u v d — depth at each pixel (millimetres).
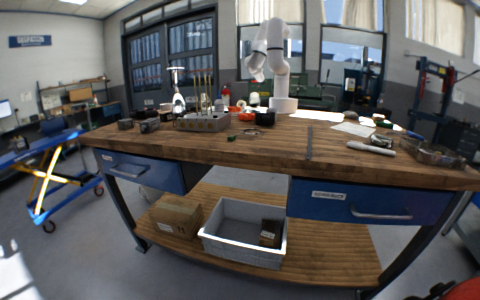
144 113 772
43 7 1124
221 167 2079
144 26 2523
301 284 620
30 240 685
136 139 470
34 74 1547
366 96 1904
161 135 499
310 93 2034
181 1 2280
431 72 1381
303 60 2296
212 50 2601
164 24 2549
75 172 1831
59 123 1043
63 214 1069
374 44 1870
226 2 2069
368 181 309
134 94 3421
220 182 1766
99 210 1220
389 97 2033
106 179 682
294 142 429
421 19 1343
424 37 1453
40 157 1821
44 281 482
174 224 790
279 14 2028
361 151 375
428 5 1179
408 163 307
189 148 396
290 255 749
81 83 2525
